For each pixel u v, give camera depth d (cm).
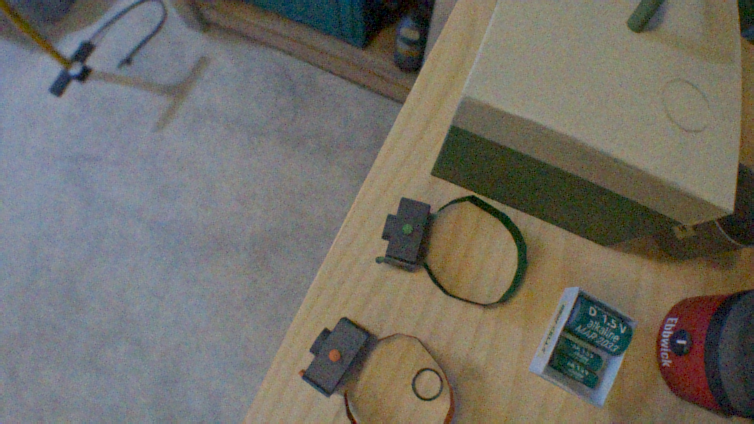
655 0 23.1
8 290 117.8
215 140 131.2
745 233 32.5
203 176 128.2
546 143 25.4
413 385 34.8
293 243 123.5
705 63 25.2
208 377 113.7
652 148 23.5
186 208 125.6
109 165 128.7
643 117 24.0
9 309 116.3
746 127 42.0
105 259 121.2
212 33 141.3
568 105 24.0
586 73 24.6
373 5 112.1
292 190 127.5
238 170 128.9
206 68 137.7
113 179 127.6
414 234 35.3
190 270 121.0
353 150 131.1
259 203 126.4
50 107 133.9
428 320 36.4
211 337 116.4
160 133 131.6
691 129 23.9
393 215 36.5
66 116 133.0
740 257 38.2
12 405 108.7
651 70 24.8
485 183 36.1
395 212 38.8
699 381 29.8
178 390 112.5
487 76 24.4
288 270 121.5
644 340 36.2
